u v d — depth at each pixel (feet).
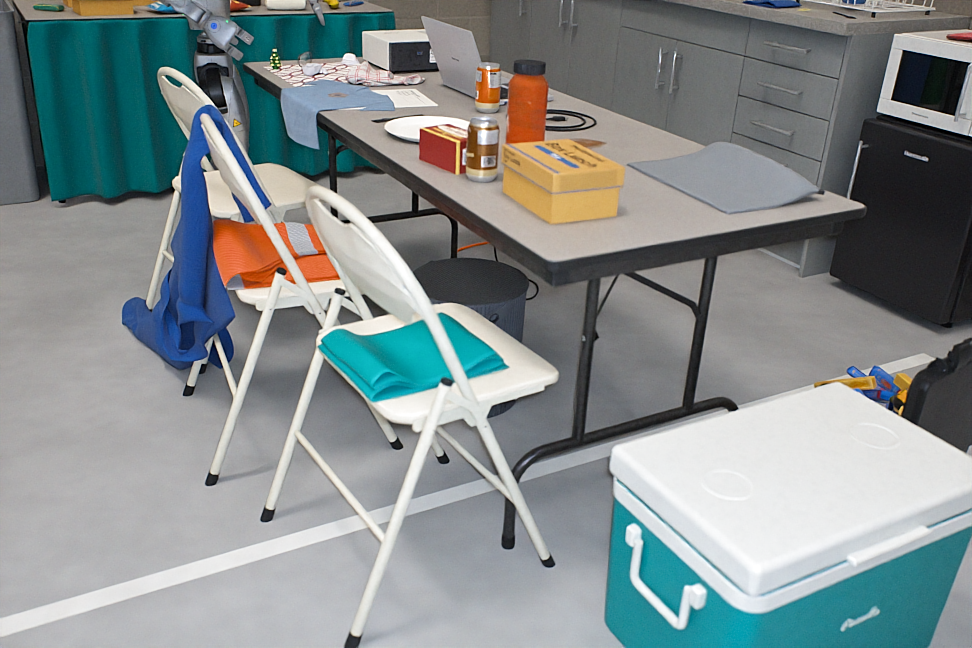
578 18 14.417
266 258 7.174
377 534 5.558
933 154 9.617
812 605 4.876
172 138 12.921
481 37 16.876
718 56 11.917
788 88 11.003
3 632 5.659
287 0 13.200
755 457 5.349
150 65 12.401
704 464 5.263
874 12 10.481
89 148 12.443
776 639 4.845
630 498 5.315
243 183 6.279
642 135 7.541
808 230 6.010
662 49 12.658
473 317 6.595
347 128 7.362
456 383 5.290
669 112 12.936
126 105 12.465
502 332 6.430
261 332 6.699
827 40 10.397
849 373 7.893
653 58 13.032
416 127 7.465
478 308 7.580
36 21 11.554
